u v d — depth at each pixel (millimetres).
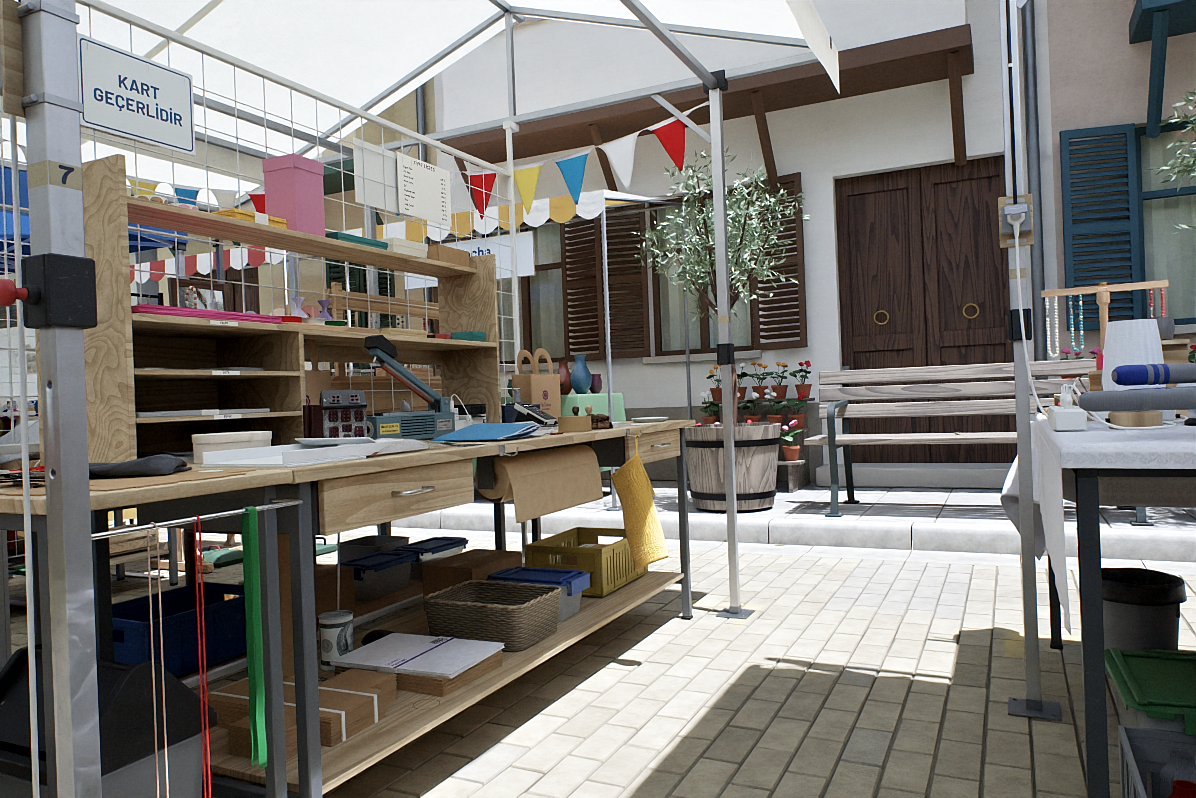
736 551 3166
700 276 5421
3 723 1297
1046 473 1894
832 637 2838
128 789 1247
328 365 8667
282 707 1395
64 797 938
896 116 6168
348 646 2151
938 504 5038
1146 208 5659
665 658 2681
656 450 2893
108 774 1215
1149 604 2270
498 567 2755
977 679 2385
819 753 1942
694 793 1772
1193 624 2829
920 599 3295
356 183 2705
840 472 6082
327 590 2685
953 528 4215
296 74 3540
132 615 2348
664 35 2674
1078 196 5664
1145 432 1500
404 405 2589
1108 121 5579
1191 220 5567
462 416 2758
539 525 3430
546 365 7462
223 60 2248
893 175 6282
